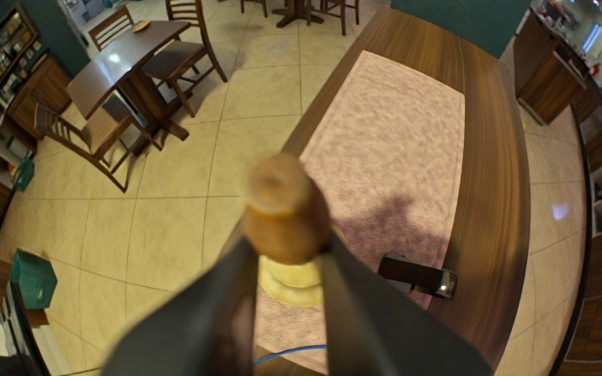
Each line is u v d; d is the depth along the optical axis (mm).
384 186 212
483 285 170
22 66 946
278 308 171
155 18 2697
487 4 250
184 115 1612
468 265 180
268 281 167
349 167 221
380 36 329
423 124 243
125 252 1184
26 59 969
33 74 1206
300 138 240
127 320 1000
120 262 1155
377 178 216
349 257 66
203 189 1354
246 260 65
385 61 291
